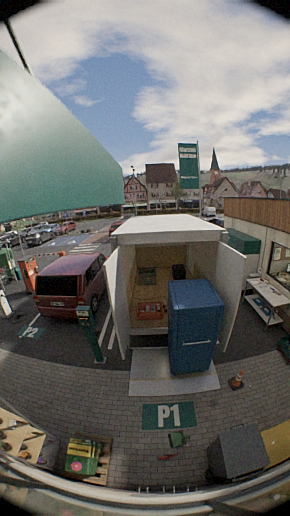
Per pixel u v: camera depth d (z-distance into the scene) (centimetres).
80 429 172.5
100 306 531.2
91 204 82.7
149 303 400.4
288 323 323.8
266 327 343.8
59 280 499.4
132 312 398.4
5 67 12.4
